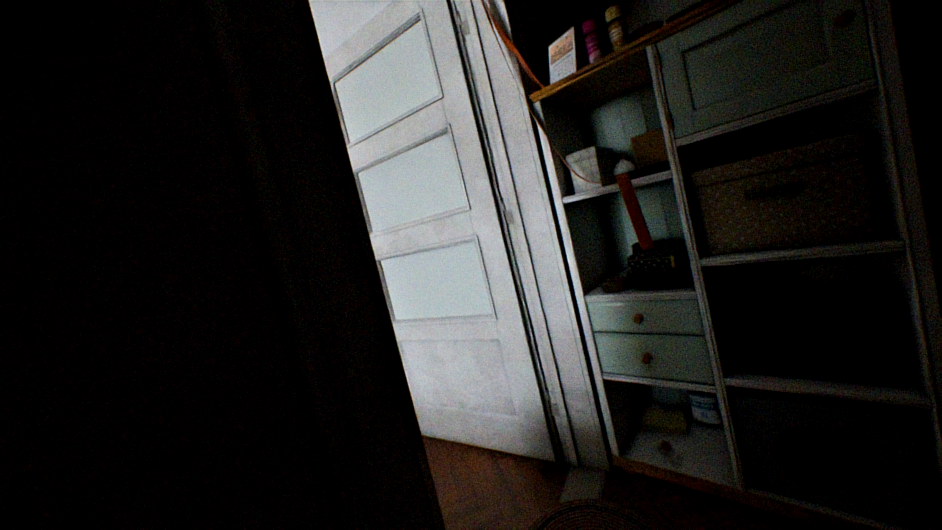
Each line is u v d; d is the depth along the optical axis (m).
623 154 1.311
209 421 0.289
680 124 0.875
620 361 1.109
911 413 0.752
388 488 0.409
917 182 0.649
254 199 0.334
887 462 0.767
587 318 1.150
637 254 1.140
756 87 0.774
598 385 1.177
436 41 1.275
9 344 0.211
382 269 1.685
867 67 0.661
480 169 1.271
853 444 1.001
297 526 0.332
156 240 0.280
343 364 0.387
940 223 1.203
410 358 1.687
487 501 1.223
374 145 1.543
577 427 1.264
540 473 1.295
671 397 1.376
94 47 0.269
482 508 1.198
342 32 1.875
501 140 1.211
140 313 0.264
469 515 1.182
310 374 0.343
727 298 0.912
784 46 0.728
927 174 1.199
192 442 0.277
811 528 0.890
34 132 0.235
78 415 0.230
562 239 1.231
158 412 0.263
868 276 0.831
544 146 1.130
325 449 0.348
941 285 1.227
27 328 0.218
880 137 0.691
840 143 0.719
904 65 1.184
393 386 0.443
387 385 0.435
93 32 0.270
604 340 1.130
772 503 0.906
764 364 0.888
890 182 0.686
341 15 1.856
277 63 0.383
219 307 0.309
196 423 0.281
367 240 0.447
